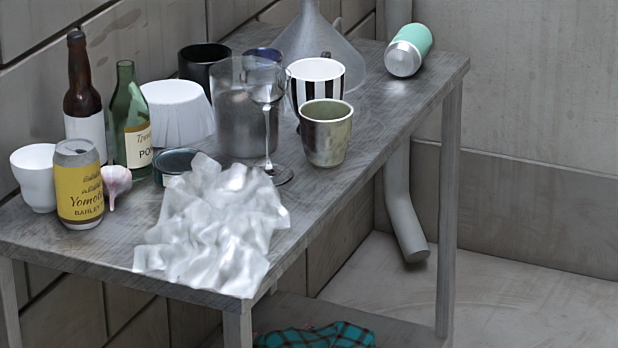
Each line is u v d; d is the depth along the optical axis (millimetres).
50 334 2324
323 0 3089
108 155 2269
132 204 2124
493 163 3418
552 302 3343
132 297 2553
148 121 2161
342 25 2629
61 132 2244
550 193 3387
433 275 3455
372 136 2319
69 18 2205
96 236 2040
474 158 3434
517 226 3464
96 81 2310
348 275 3460
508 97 3335
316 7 2470
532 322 3269
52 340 2333
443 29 3331
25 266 2235
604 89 3224
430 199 3537
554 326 3253
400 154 3428
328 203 2120
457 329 3247
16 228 2064
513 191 3427
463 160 3450
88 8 2249
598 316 3288
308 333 2813
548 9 3199
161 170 2151
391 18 3273
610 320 3272
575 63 3227
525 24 3238
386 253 3550
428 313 3307
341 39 2500
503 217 3470
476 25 3291
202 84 2383
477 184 3462
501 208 3462
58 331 2345
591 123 3273
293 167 2225
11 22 2070
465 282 3425
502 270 3472
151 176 2203
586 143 3300
